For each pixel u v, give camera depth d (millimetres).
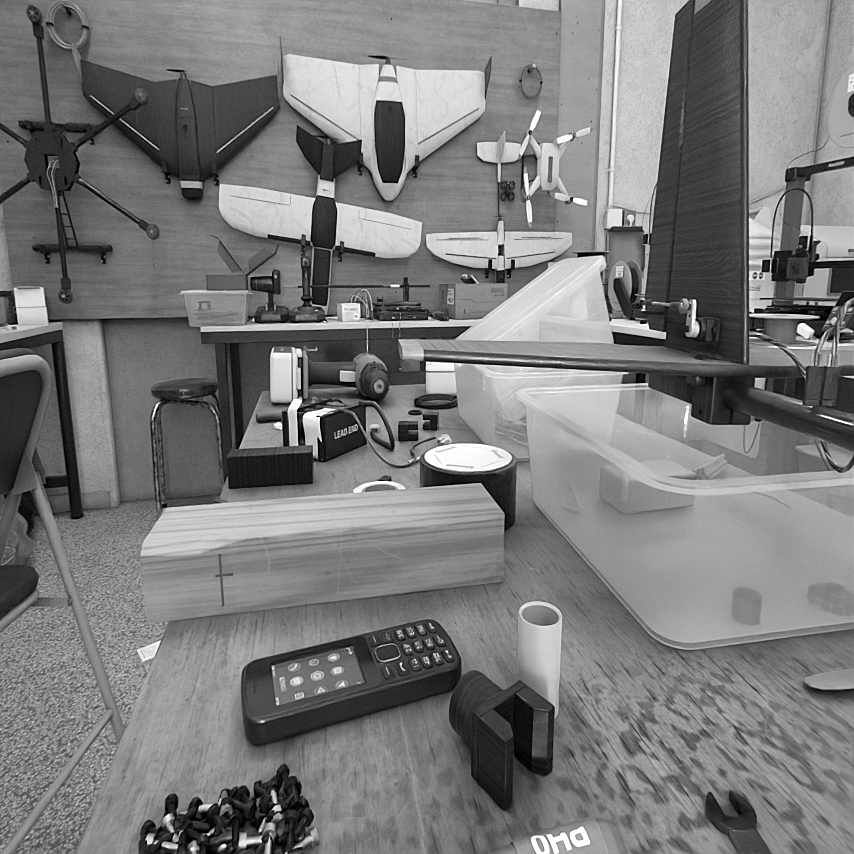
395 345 3145
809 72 3412
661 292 453
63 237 2476
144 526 2654
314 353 3048
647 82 3182
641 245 3170
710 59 388
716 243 380
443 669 318
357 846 235
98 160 2583
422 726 298
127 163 2612
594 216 3221
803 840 237
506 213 3072
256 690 302
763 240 2850
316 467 709
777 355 418
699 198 400
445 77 2829
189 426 2957
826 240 2933
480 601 414
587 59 3051
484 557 433
